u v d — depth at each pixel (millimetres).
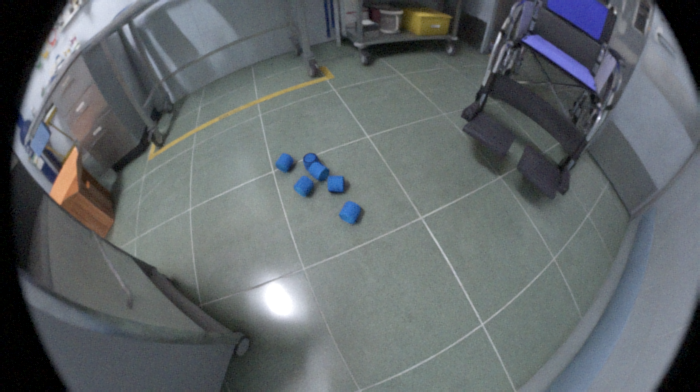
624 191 693
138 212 755
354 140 911
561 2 470
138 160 946
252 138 944
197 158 903
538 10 606
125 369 119
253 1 981
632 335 163
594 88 446
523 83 821
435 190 785
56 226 113
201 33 971
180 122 1081
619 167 699
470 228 708
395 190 788
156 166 902
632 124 514
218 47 1130
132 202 786
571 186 786
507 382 430
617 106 580
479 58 1393
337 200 772
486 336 525
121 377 103
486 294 593
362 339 548
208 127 1017
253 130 972
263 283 629
